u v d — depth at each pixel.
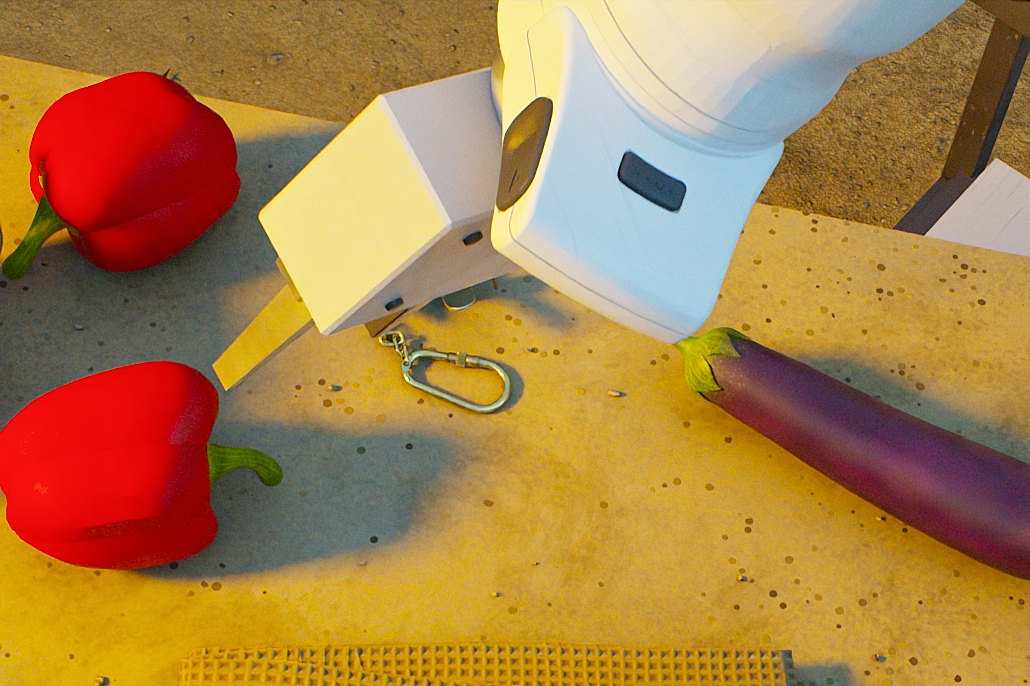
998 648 0.930
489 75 0.657
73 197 0.900
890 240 1.027
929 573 0.943
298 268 0.678
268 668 0.857
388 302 0.682
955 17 2.190
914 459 0.921
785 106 0.605
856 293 1.008
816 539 0.943
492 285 0.985
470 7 2.119
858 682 0.914
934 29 2.180
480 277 0.720
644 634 0.911
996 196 1.760
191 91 2.029
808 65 0.588
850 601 0.931
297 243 0.674
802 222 1.026
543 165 0.589
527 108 0.605
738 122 0.605
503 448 0.945
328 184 0.655
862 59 0.589
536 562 0.921
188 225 0.937
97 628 0.881
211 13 2.076
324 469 0.929
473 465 0.939
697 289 0.613
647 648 0.888
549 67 0.602
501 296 0.983
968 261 1.027
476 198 0.637
